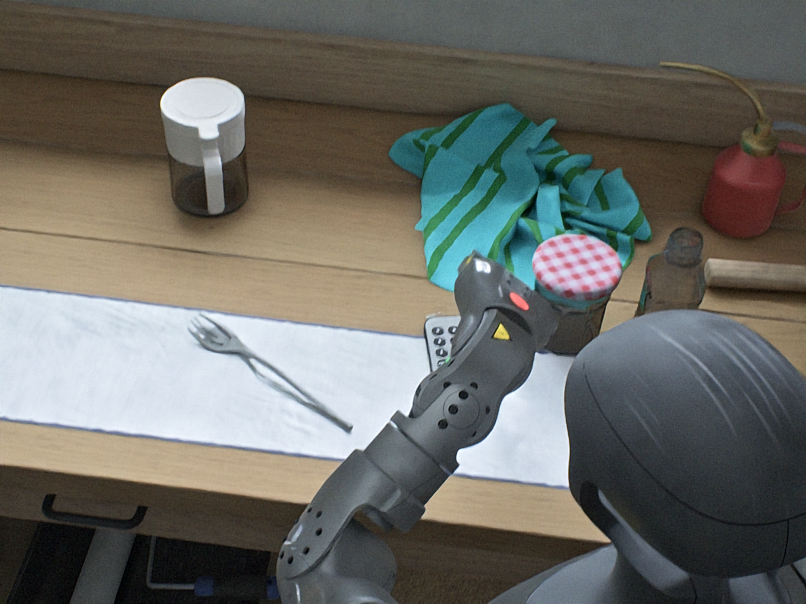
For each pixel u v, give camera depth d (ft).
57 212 4.272
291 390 3.716
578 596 2.182
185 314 3.931
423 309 3.998
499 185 4.435
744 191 4.179
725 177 4.204
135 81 4.842
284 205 4.352
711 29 4.459
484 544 3.444
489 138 4.680
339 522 2.651
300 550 2.655
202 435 3.574
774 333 3.986
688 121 4.642
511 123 4.721
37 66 4.852
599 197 4.419
